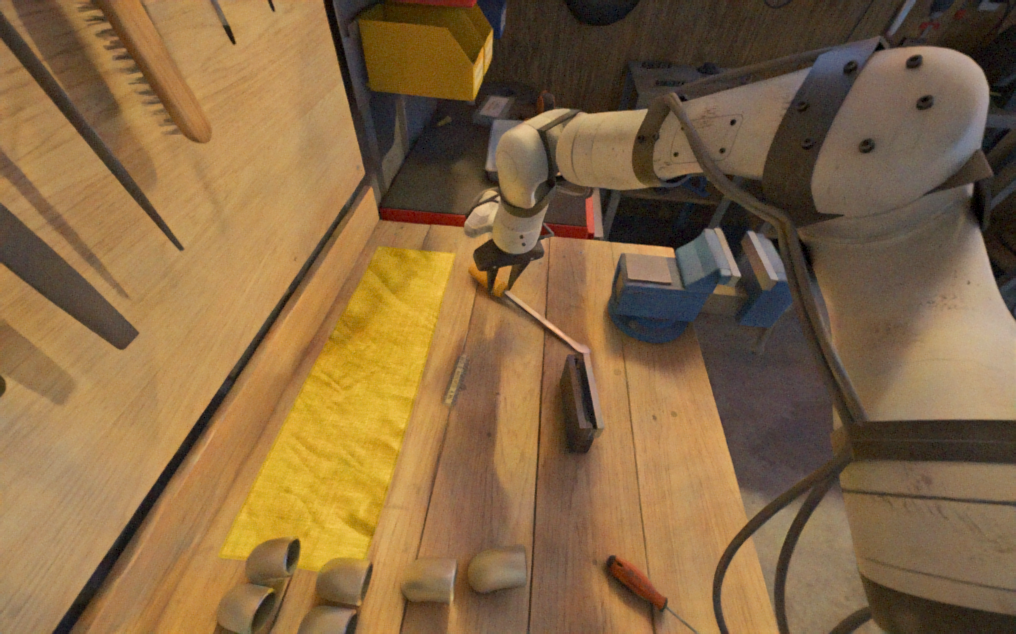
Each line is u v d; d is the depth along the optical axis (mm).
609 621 462
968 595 152
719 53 1888
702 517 541
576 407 551
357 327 741
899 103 197
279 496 540
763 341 766
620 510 543
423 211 1005
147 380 402
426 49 783
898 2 1682
